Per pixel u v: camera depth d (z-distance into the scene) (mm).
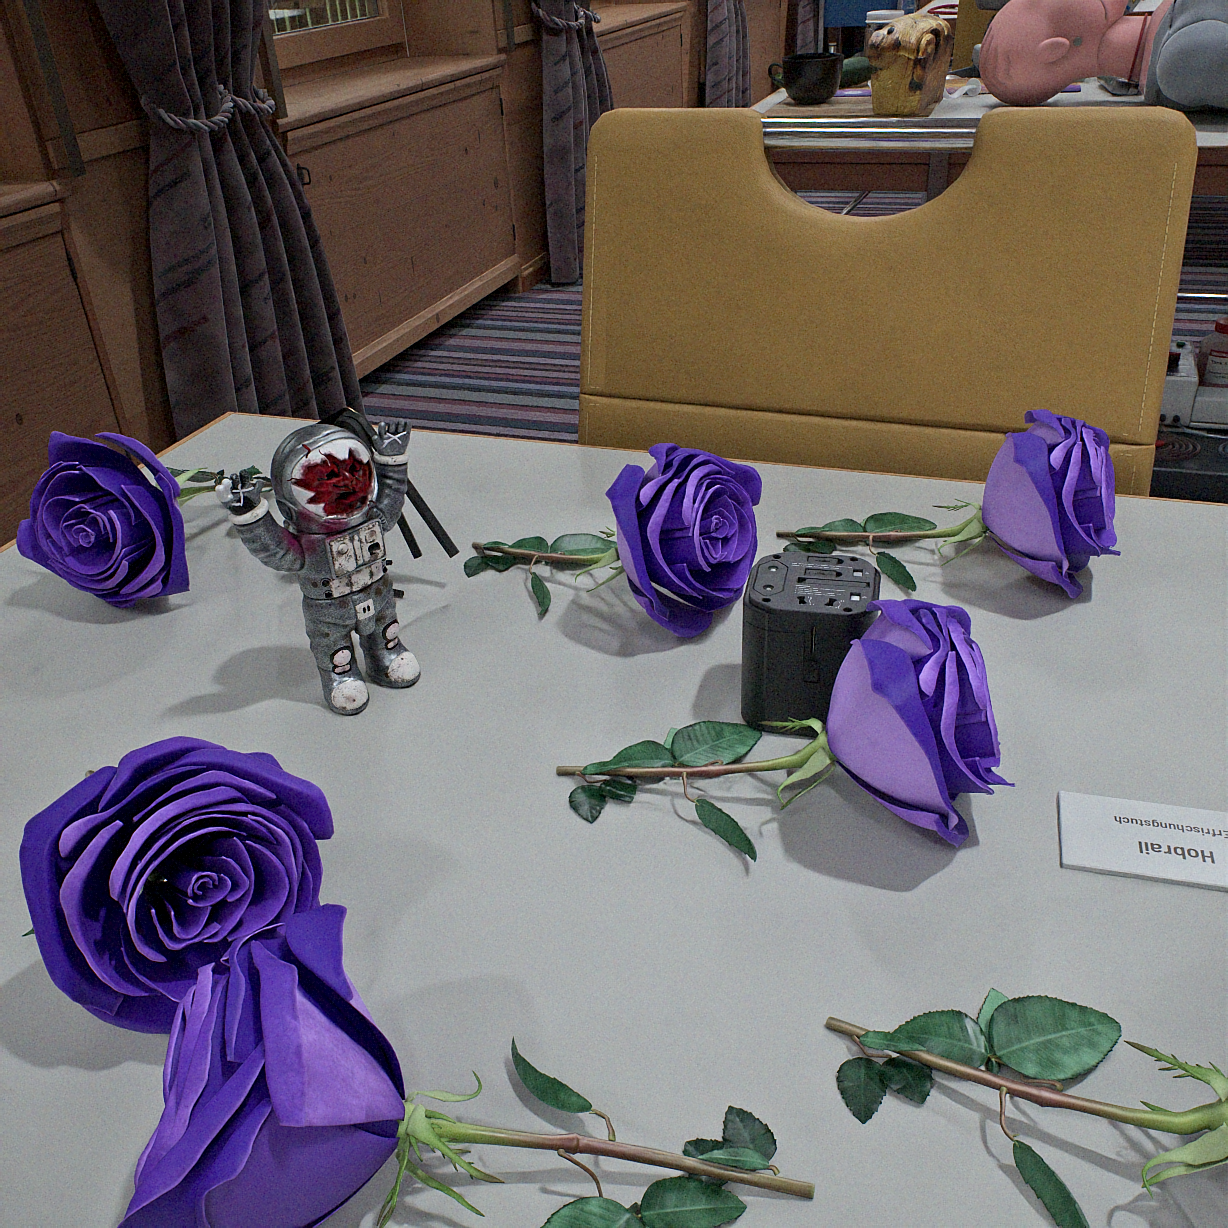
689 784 515
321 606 552
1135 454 748
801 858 472
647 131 791
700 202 794
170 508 643
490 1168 362
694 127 779
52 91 1980
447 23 3518
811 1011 407
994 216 728
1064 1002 396
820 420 817
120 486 639
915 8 7055
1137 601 625
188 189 2184
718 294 812
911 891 453
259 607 672
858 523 702
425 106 3165
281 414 2481
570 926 447
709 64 5187
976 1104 372
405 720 569
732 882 462
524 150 3776
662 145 790
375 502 560
